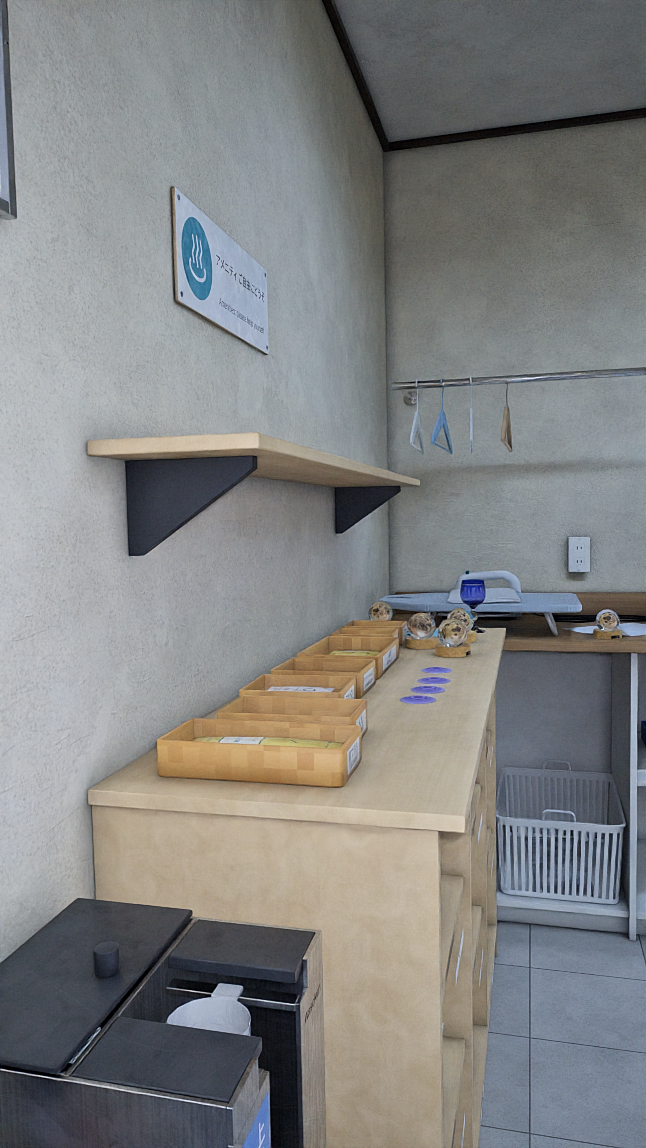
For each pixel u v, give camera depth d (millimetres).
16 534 813
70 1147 599
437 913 853
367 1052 883
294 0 1782
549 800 2819
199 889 919
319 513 1979
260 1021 824
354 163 2388
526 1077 1749
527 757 2874
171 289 1166
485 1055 1687
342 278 2230
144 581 1081
